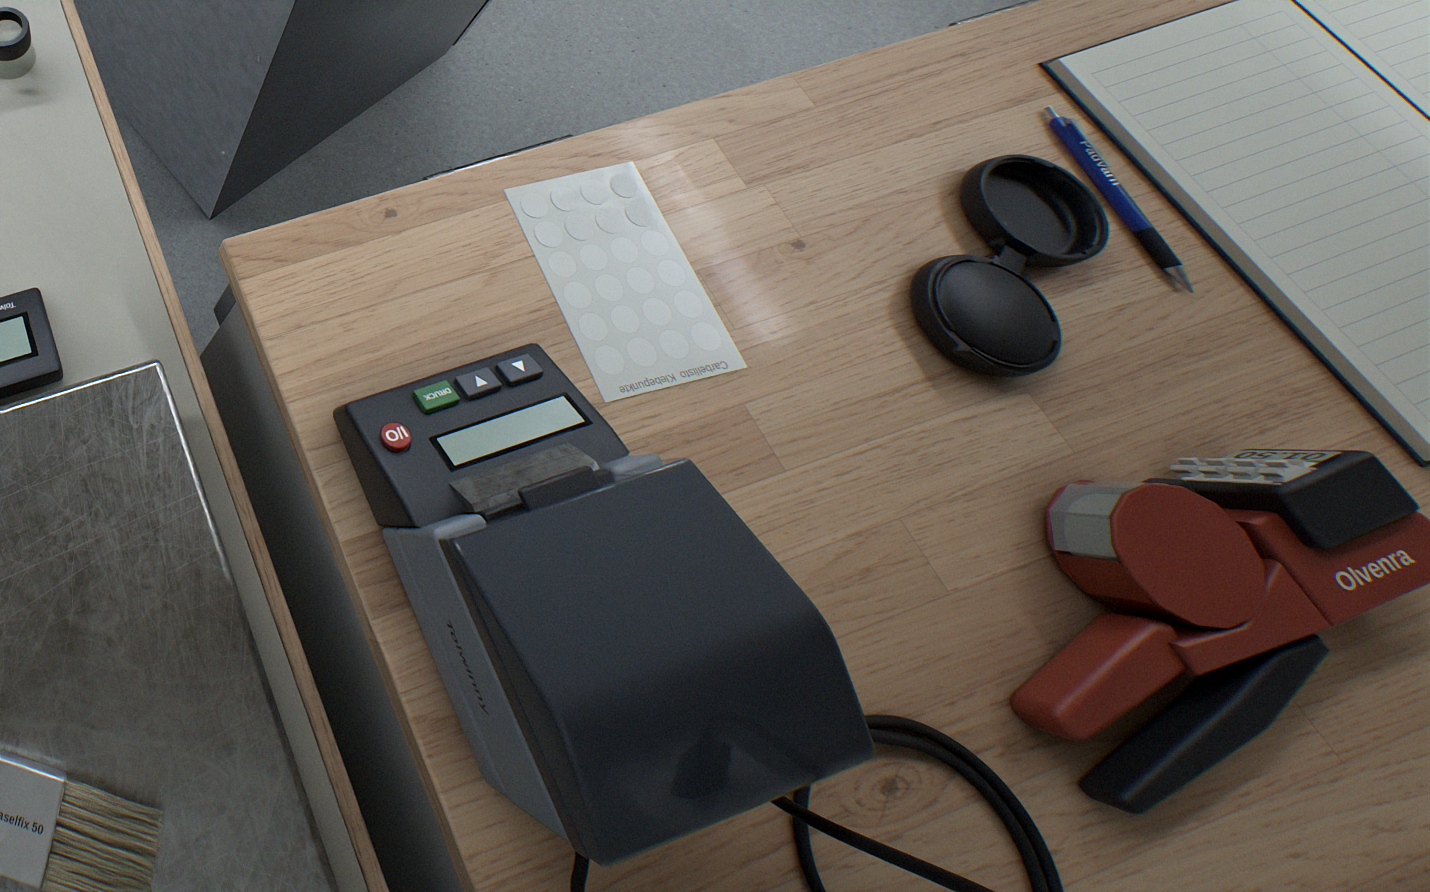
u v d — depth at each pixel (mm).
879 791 434
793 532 486
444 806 432
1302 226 554
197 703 459
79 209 647
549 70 1708
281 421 579
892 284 549
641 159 588
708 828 427
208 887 425
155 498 503
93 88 694
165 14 1197
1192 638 431
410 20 1284
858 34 1743
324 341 534
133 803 433
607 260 556
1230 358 528
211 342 748
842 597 471
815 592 473
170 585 483
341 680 615
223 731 453
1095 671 432
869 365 526
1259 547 446
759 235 564
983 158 588
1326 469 446
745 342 533
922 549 482
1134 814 429
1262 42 616
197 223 1567
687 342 532
